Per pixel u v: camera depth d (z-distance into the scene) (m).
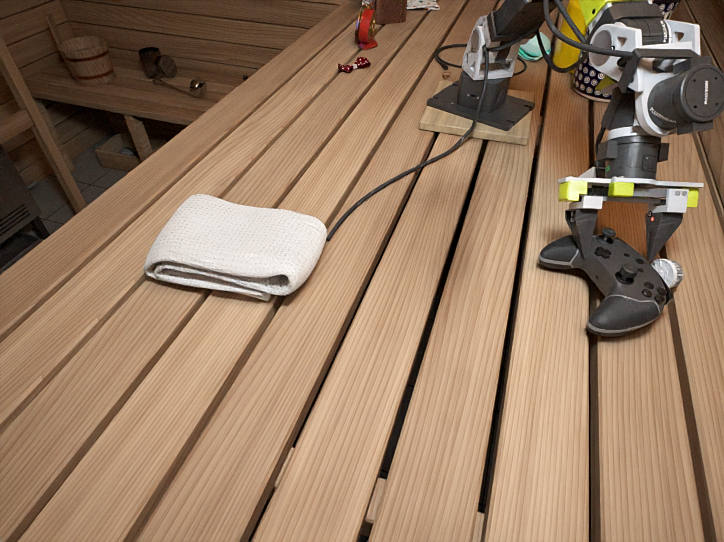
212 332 0.557
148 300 0.593
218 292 0.603
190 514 0.414
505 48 0.819
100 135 2.652
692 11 1.130
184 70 2.244
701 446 0.462
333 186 0.773
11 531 0.406
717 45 0.929
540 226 0.701
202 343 0.546
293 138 0.885
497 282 0.618
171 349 0.540
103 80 2.123
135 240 0.675
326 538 0.401
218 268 0.564
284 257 0.560
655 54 0.485
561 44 1.087
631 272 0.536
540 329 0.562
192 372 0.518
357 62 1.127
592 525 0.430
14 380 0.510
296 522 0.410
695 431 0.478
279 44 2.029
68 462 0.450
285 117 0.944
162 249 0.581
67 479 0.435
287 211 0.649
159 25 2.158
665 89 0.488
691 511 0.417
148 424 0.474
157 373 0.517
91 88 2.098
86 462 0.447
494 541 0.400
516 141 0.865
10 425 0.473
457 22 1.366
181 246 0.579
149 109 1.954
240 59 2.140
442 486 0.432
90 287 0.609
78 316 0.574
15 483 0.433
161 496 0.445
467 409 0.487
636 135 0.539
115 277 0.622
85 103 2.019
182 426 0.473
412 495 0.426
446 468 0.444
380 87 1.047
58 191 2.312
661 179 0.791
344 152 0.849
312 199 0.747
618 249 0.590
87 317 0.573
